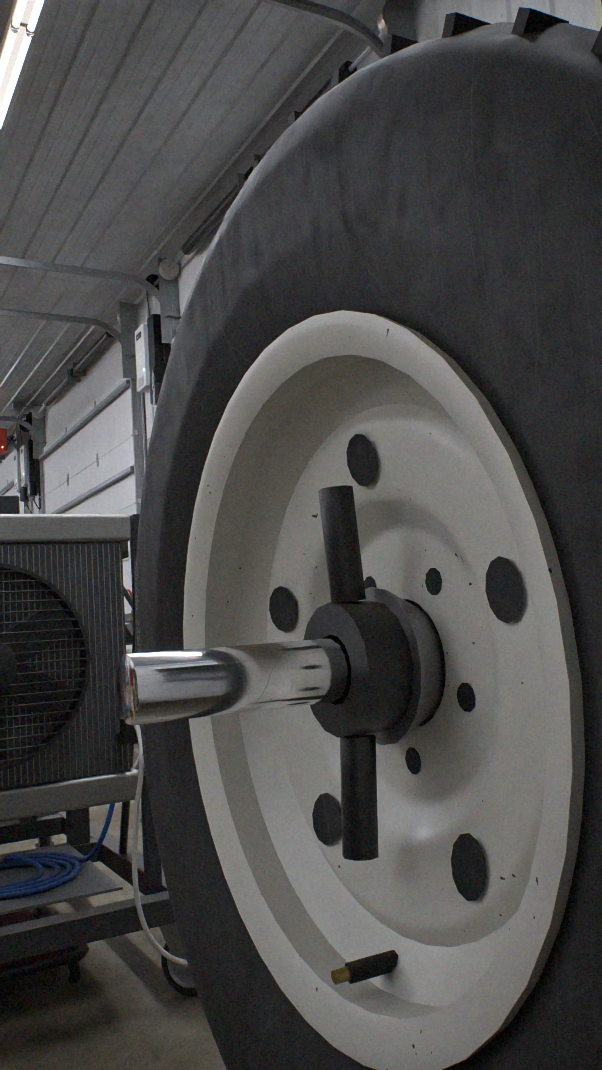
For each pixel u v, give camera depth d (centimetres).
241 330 59.8
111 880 189.8
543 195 33.8
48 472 1073.7
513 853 43.8
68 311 809.1
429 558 53.4
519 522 36.6
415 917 51.2
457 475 47.5
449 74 39.9
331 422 59.3
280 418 61.6
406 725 51.7
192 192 602.3
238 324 59.8
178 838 69.6
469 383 40.0
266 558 68.1
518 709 44.0
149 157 554.6
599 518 32.0
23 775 175.7
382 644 50.6
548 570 35.1
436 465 49.3
